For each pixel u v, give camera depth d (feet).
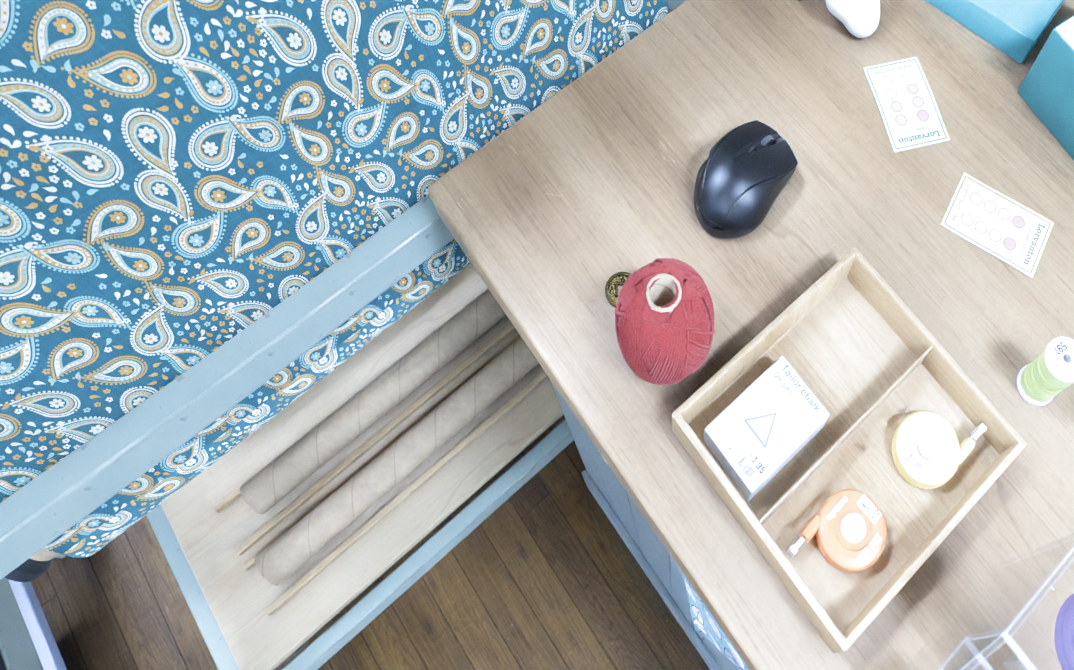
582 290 1.629
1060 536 1.472
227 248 1.772
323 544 3.454
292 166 1.754
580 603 4.305
